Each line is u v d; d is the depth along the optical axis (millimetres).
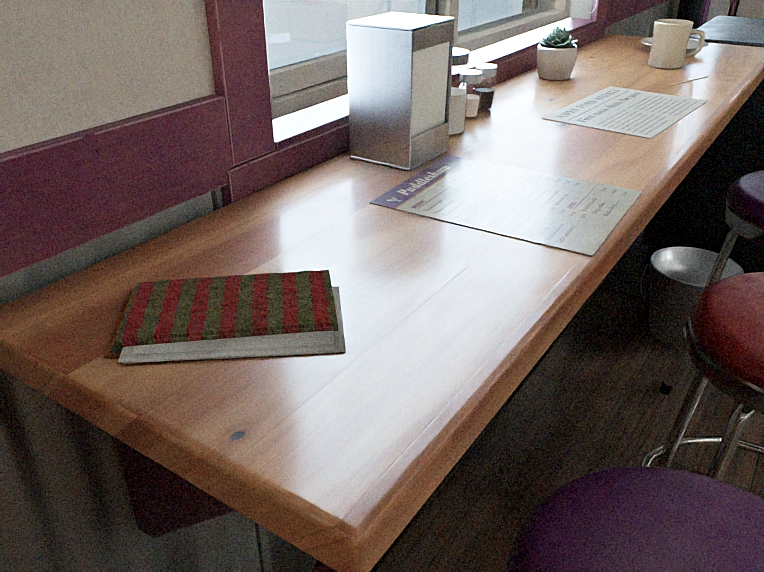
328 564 426
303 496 427
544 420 1884
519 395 1980
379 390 520
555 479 1690
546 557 685
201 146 794
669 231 2478
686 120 1163
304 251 730
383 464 451
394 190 880
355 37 908
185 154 778
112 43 683
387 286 662
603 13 1870
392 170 951
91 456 803
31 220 644
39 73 630
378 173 941
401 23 889
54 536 788
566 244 738
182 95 774
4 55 600
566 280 670
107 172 699
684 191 2390
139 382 530
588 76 1464
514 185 893
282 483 437
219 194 852
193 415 495
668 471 790
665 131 1107
